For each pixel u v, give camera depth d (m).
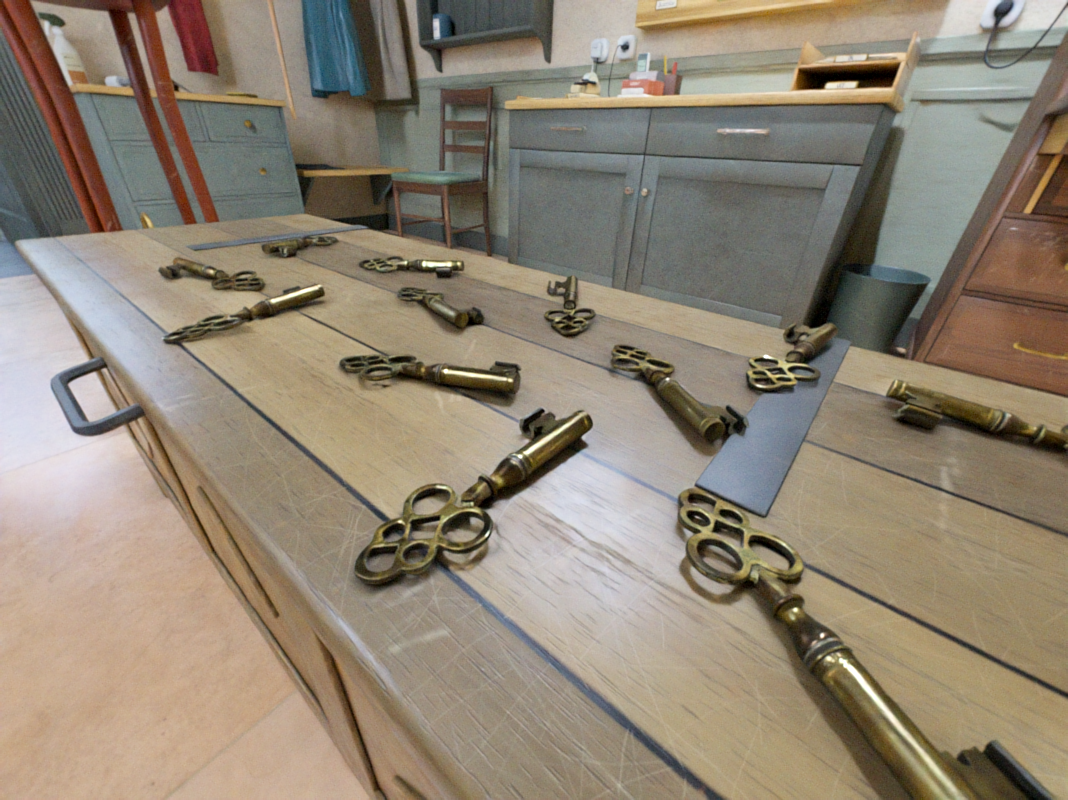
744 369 0.356
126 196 1.977
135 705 0.571
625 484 0.232
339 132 3.003
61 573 0.735
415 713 0.138
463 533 0.200
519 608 0.169
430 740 0.132
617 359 0.348
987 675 0.152
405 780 0.282
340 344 0.376
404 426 0.272
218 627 0.663
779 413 0.294
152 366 0.331
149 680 0.597
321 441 0.256
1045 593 0.181
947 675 0.152
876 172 1.562
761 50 1.640
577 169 1.800
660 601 0.173
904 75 1.214
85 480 0.929
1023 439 0.280
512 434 0.268
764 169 1.390
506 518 0.209
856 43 1.466
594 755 0.129
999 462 0.258
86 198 0.945
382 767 0.330
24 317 1.700
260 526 0.201
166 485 0.712
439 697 0.141
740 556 0.184
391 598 0.171
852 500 0.226
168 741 0.538
